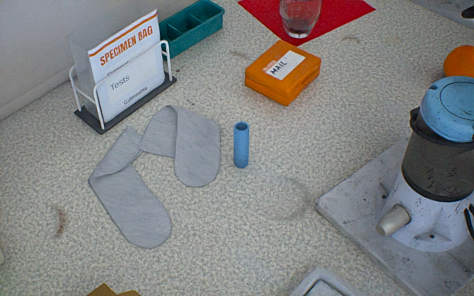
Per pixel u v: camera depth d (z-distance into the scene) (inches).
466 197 27.13
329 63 39.69
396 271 28.26
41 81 38.95
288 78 36.89
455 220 27.58
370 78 38.44
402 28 41.70
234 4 44.93
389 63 39.30
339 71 39.09
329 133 35.45
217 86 38.89
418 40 40.71
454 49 36.65
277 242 30.60
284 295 28.56
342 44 40.94
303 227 31.11
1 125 37.78
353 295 27.20
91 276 29.97
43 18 36.31
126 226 31.76
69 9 37.36
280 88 36.43
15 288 29.78
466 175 24.91
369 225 30.12
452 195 26.58
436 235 28.46
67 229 32.02
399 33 41.35
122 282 29.63
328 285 27.80
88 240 31.46
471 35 40.72
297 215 31.64
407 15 42.67
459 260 28.41
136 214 32.26
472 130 23.53
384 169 32.49
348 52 40.32
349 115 36.34
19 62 36.82
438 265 28.31
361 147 34.54
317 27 42.31
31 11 35.39
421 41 40.62
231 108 37.43
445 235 28.22
